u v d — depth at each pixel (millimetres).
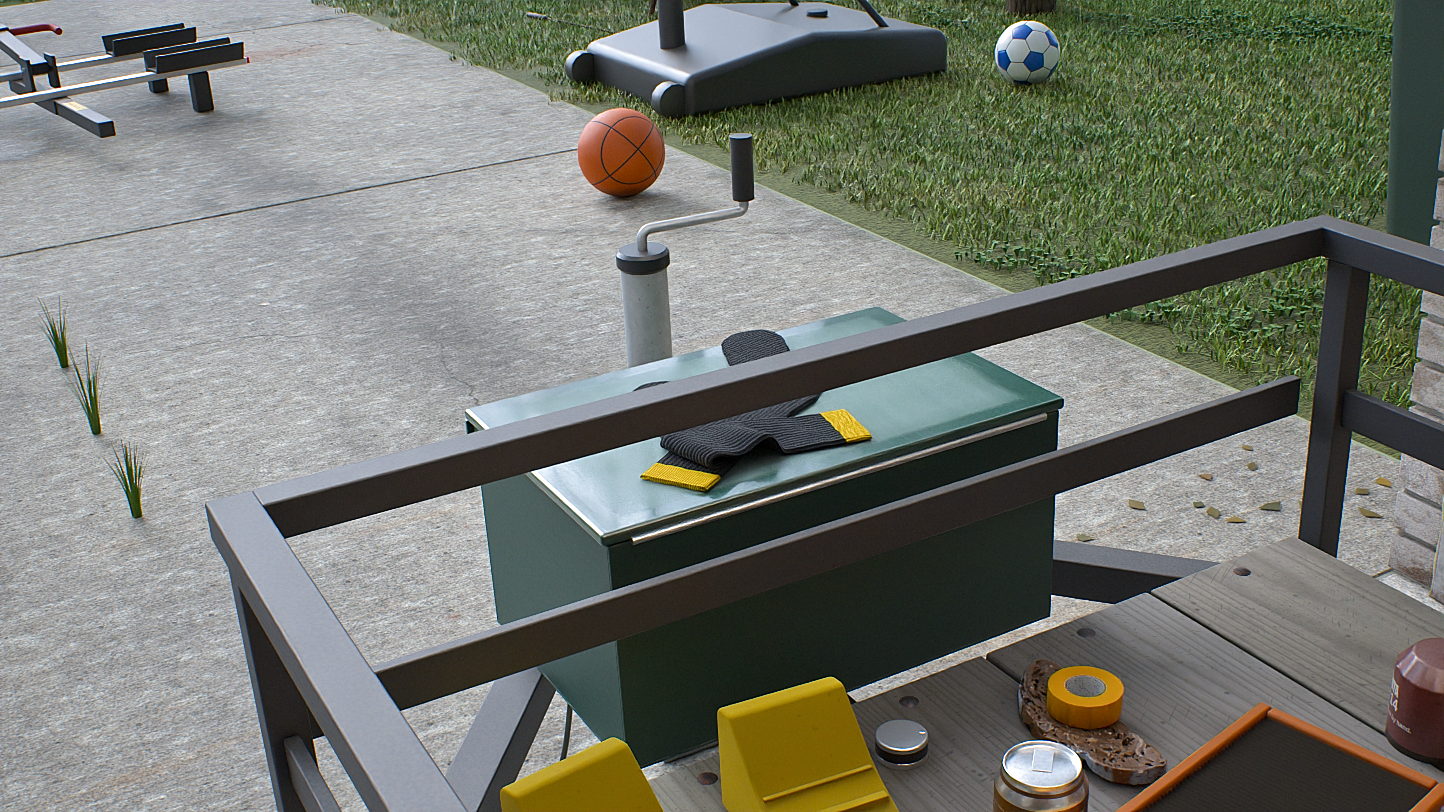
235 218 4402
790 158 4677
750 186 1846
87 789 2026
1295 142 4629
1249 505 2591
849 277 3706
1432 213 3398
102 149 5240
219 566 2561
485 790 1377
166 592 2490
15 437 3077
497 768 1406
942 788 1290
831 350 1286
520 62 6206
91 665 2301
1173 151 4591
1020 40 5307
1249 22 6271
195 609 2438
